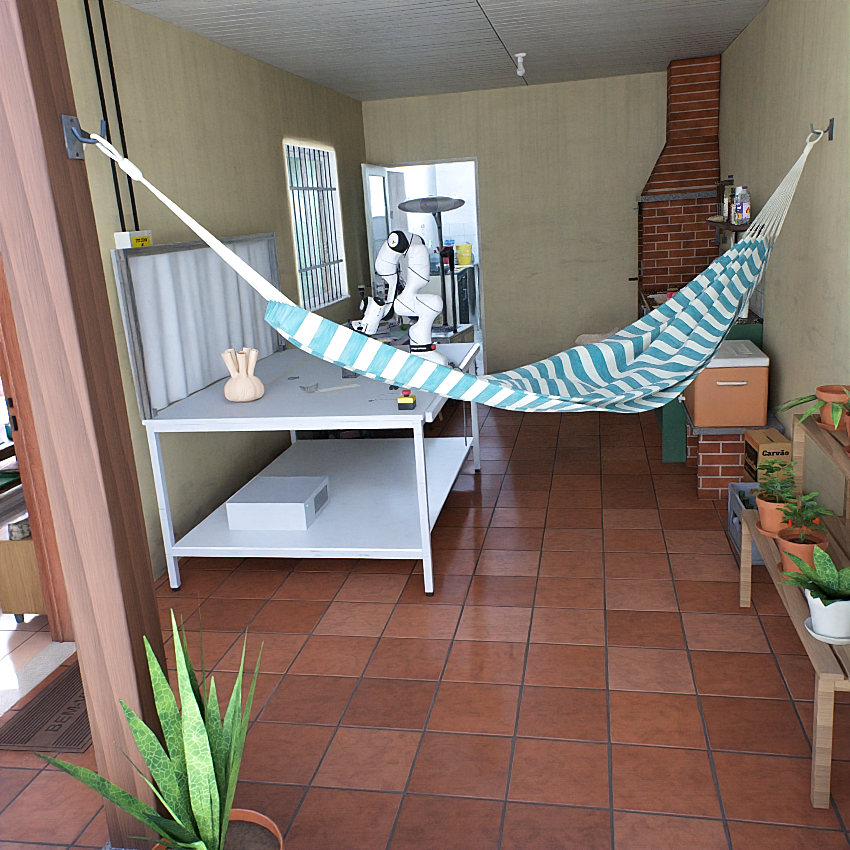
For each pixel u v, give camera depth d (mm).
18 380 3325
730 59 6299
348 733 2849
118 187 3832
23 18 1730
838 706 2833
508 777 2583
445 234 11880
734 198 5578
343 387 4226
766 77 4997
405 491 4519
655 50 6297
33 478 3431
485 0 4349
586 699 2949
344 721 2915
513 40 5476
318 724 2912
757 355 4585
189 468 4522
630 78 7511
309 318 2171
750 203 5072
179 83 4496
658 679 3042
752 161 5436
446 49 5624
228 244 4676
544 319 8203
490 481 5307
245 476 5234
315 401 3956
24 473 3433
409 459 5090
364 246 8016
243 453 5209
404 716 2920
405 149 8036
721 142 6744
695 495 4829
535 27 5117
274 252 5368
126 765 2167
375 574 4068
